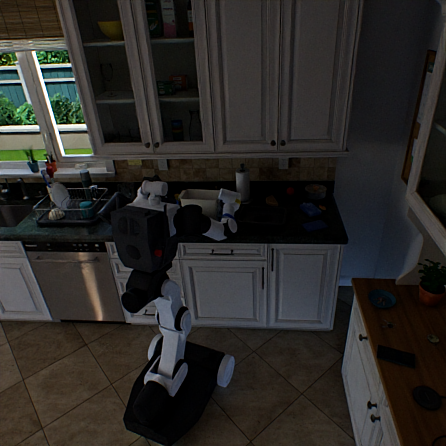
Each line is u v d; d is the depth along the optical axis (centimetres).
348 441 210.4
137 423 205.7
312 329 281.2
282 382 245.0
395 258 266.8
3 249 257.9
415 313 176.7
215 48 205.0
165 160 276.5
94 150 242.7
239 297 261.0
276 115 221.1
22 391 248.1
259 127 225.5
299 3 191.0
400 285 194.3
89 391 245.8
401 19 219.7
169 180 286.7
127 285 177.5
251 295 259.1
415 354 156.6
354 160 266.7
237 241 232.8
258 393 238.9
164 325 212.9
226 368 235.1
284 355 263.7
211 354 237.5
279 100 216.1
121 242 168.4
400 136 255.1
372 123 252.2
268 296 257.8
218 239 186.6
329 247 232.9
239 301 262.9
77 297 274.8
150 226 161.1
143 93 220.8
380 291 188.8
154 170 283.4
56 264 259.8
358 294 189.8
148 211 164.5
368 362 175.6
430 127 146.6
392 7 217.0
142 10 198.2
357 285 195.8
